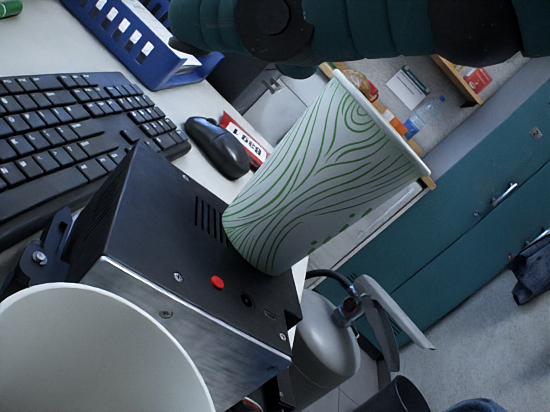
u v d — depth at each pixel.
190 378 0.144
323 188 0.230
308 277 0.918
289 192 0.236
